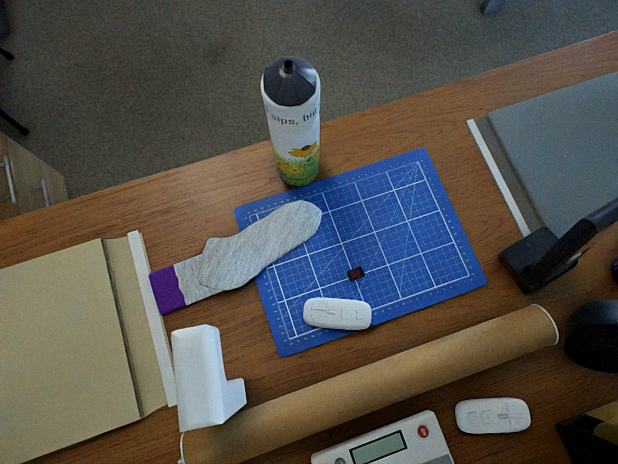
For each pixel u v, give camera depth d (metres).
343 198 0.601
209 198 0.603
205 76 1.697
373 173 0.611
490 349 0.497
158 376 0.537
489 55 1.728
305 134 0.479
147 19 1.768
